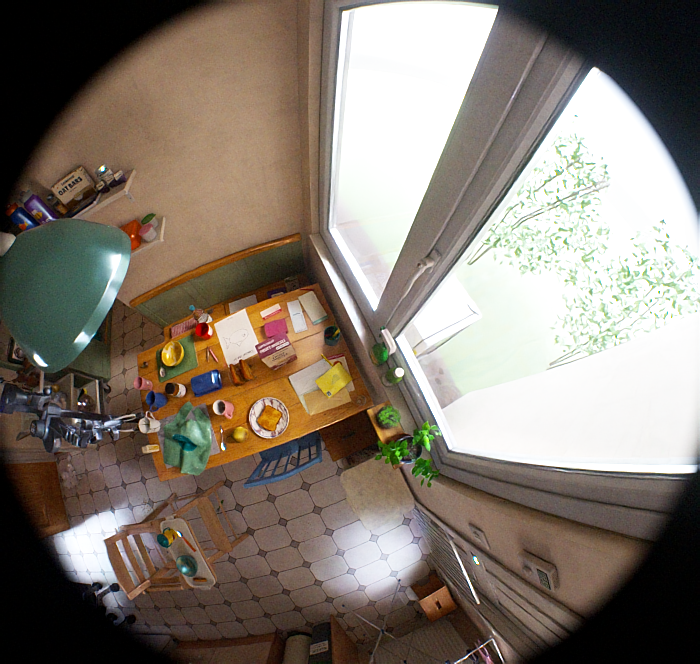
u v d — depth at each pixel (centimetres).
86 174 35.4
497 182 24.1
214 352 110.1
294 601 110.0
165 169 57.4
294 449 123.5
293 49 37.1
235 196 87.8
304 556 129.6
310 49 33.5
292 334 118.4
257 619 96.4
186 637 70.3
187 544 68.2
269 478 82.5
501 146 19.8
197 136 53.3
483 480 50.3
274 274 153.9
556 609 16.7
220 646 70.2
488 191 26.1
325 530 140.8
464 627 80.7
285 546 131.4
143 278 96.6
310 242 129.8
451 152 26.8
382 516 103.0
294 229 126.3
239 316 118.9
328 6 20.6
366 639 95.6
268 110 56.9
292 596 112.1
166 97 34.2
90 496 107.9
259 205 99.4
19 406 31.9
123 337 175.0
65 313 16.3
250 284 150.3
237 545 125.7
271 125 63.5
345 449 145.8
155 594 85.2
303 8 22.3
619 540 11.7
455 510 63.8
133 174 48.2
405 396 88.4
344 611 109.5
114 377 158.8
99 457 126.6
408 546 139.0
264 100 52.4
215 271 123.0
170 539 63.6
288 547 131.4
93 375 134.3
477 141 21.7
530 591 25.6
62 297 15.6
